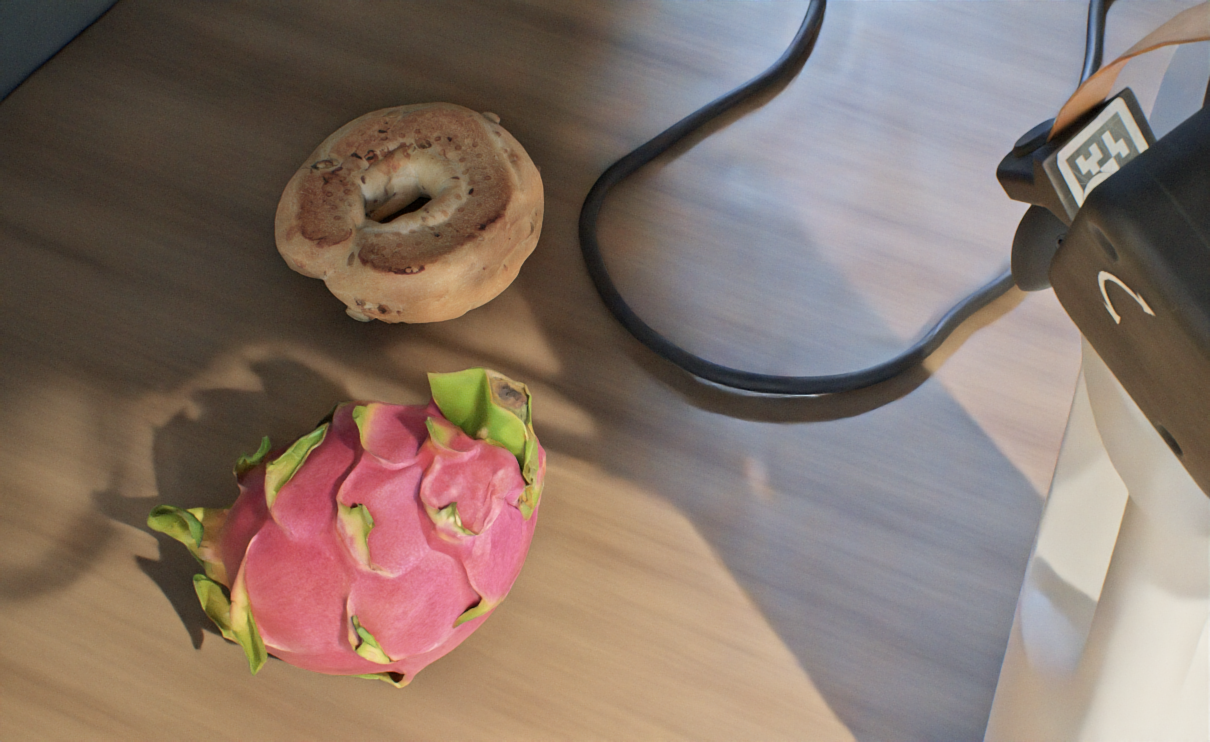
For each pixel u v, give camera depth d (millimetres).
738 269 763
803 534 677
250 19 858
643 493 687
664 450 700
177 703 623
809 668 640
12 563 658
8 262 753
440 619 583
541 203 751
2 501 676
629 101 829
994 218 787
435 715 623
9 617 643
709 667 639
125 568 658
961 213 789
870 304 753
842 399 719
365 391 715
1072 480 546
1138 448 456
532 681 633
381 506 571
